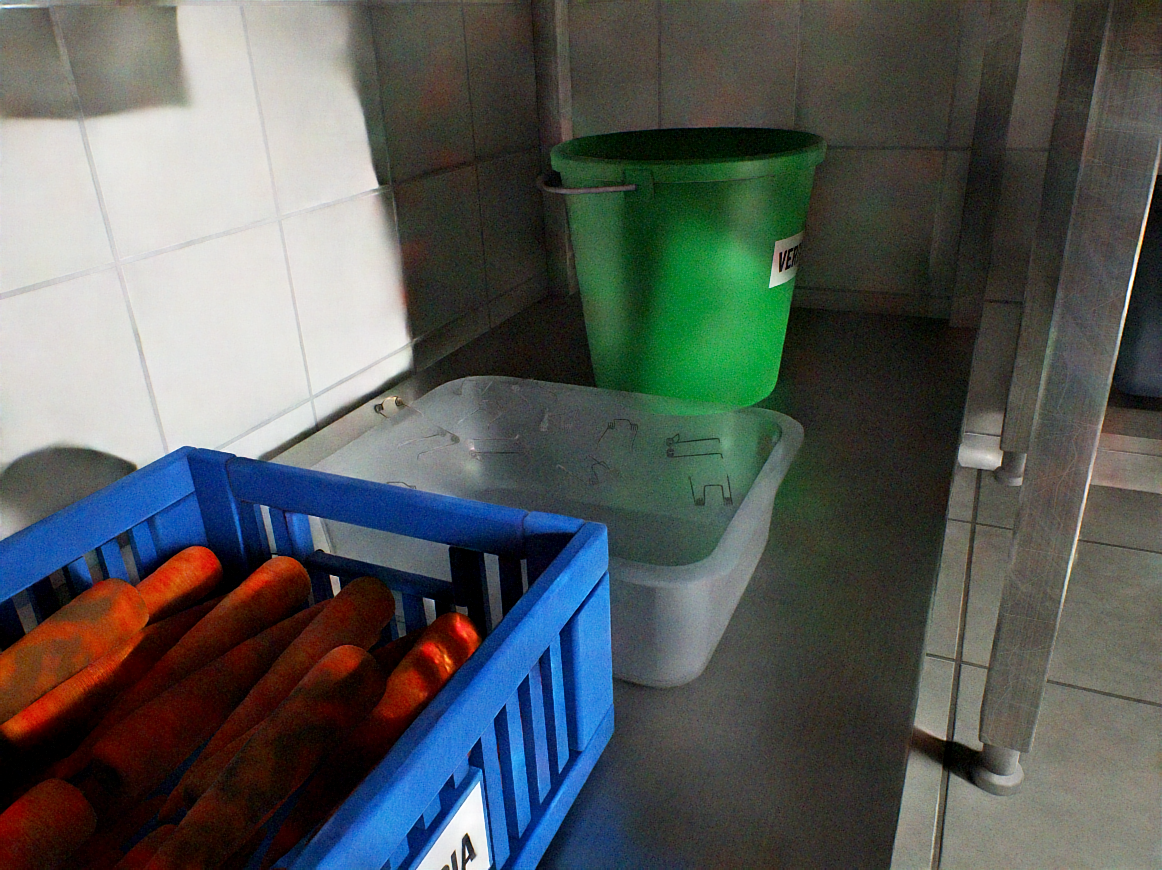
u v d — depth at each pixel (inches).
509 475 33.80
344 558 22.15
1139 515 45.92
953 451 34.05
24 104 26.53
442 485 33.28
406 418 39.26
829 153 49.16
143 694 17.70
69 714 17.25
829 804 19.05
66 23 27.35
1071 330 23.45
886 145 47.82
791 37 47.65
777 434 36.11
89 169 28.69
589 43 52.19
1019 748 28.94
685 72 50.60
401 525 20.30
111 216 29.63
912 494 31.15
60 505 29.38
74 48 27.69
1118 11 20.43
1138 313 33.55
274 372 37.50
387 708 16.72
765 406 38.78
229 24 32.93
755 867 17.71
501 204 52.61
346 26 38.60
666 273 35.05
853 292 51.59
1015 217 46.64
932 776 30.83
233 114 33.67
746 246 34.70
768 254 35.43
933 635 37.80
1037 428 24.80
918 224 48.72
